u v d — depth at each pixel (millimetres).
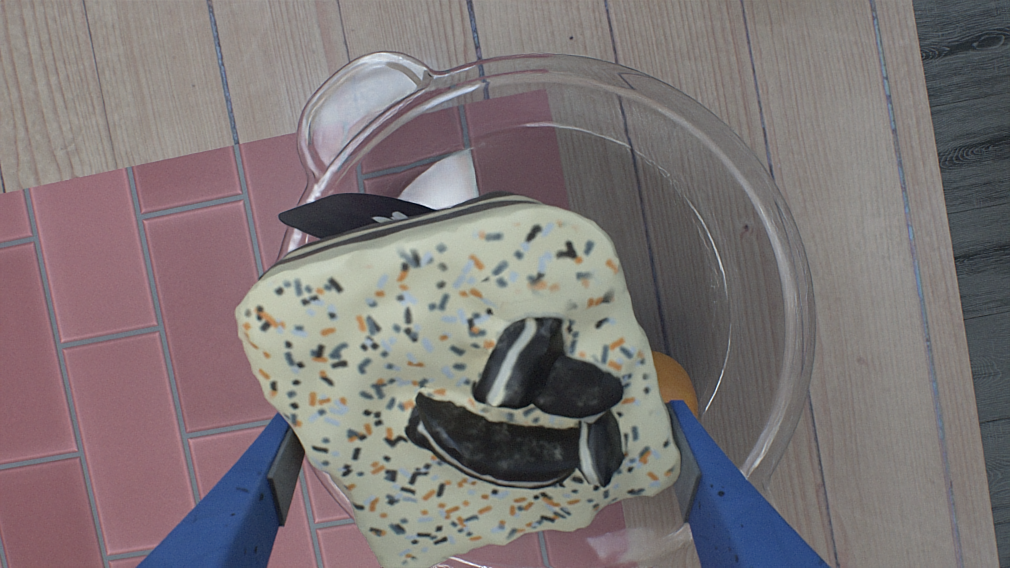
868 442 332
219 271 345
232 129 342
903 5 321
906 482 332
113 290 348
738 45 326
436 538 137
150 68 342
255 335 113
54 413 353
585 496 130
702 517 123
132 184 345
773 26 325
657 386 126
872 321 329
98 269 348
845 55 324
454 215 121
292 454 132
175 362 348
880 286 328
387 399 123
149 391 350
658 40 328
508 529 137
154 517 353
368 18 335
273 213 342
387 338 114
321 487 347
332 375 119
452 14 333
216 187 343
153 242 346
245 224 343
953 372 328
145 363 349
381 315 113
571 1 329
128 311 348
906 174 325
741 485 121
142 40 342
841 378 331
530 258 110
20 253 350
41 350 352
